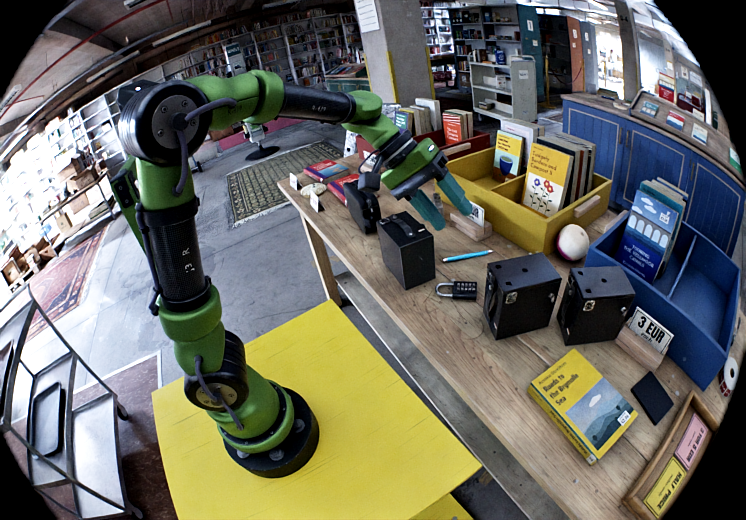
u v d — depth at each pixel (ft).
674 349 1.326
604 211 2.713
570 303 1.697
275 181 11.776
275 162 13.703
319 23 23.190
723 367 0.966
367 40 7.612
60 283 9.704
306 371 2.087
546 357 1.739
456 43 18.392
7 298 10.844
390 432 1.654
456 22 17.068
